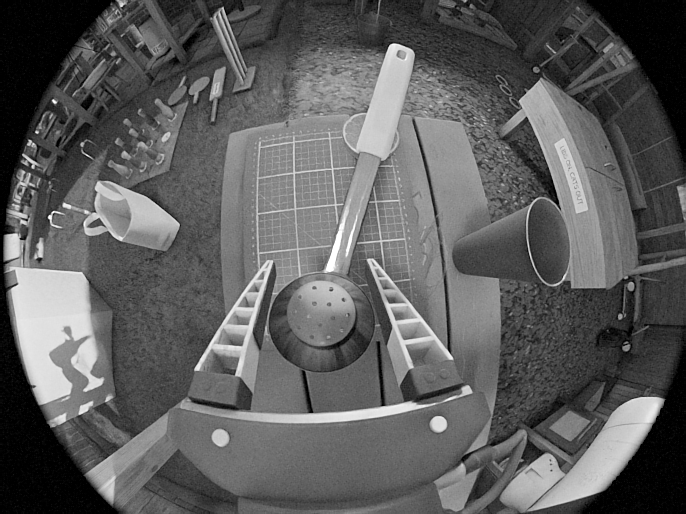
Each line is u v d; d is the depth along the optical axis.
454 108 0.980
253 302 0.108
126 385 0.688
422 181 0.269
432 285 0.256
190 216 0.835
